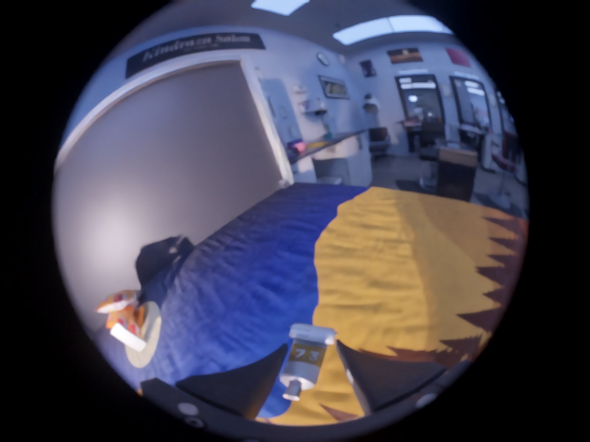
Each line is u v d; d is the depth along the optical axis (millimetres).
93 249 161
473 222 149
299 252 324
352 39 1297
